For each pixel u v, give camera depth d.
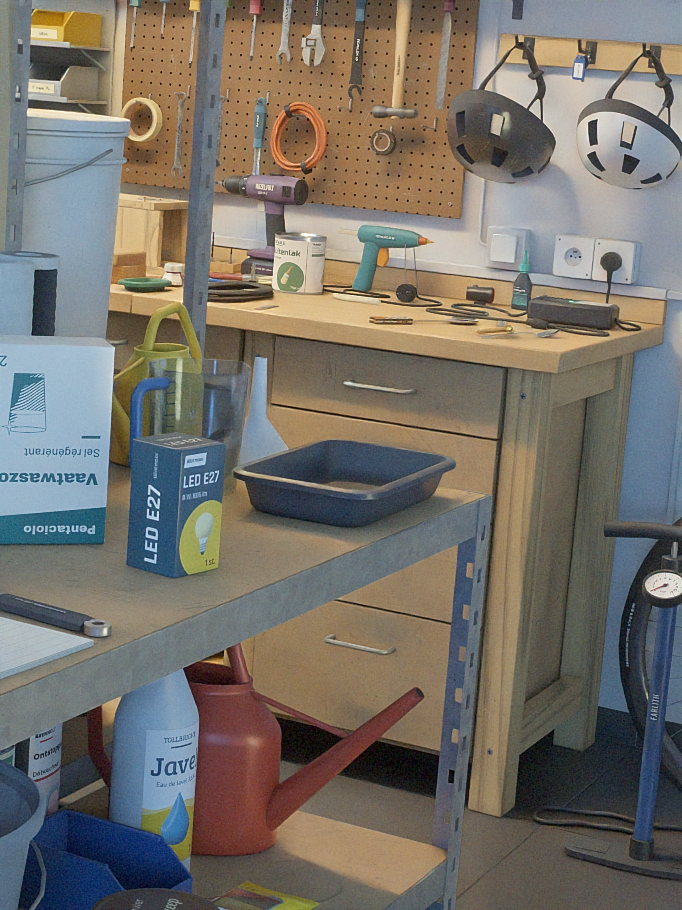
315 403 3.762
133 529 1.793
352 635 3.796
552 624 4.043
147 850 2.111
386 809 3.721
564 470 3.963
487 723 3.704
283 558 1.874
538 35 4.065
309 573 1.843
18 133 2.132
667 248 4.006
